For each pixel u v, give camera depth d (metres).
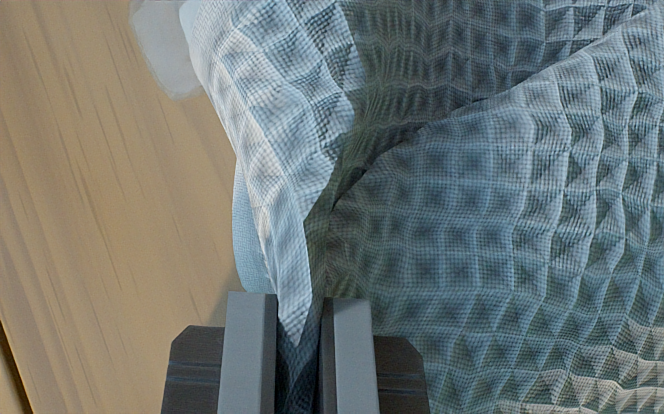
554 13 0.293
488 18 0.285
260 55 0.227
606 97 0.258
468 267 0.245
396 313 0.242
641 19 0.267
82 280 0.383
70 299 0.385
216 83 0.236
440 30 0.273
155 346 0.378
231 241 0.368
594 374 0.259
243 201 0.345
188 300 0.374
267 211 0.223
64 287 0.385
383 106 0.250
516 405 0.252
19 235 0.387
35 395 0.392
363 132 0.239
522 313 0.248
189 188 0.370
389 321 0.241
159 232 0.374
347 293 0.234
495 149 0.252
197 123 0.367
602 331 0.256
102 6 0.371
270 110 0.225
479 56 0.284
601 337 0.257
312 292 0.214
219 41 0.234
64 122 0.378
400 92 0.259
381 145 0.256
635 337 0.261
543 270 0.249
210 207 0.368
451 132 0.255
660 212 0.258
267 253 0.225
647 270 0.258
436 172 0.251
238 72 0.230
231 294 0.220
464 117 0.257
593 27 0.296
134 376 0.382
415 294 0.243
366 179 0.248
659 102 0.261
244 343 0.207
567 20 0.294
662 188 0.258
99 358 0.384
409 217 0.248
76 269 0.383
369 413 0.194
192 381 0.206
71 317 0.385
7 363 0.395
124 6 0.369
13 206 0.386
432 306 0.243
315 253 0.217
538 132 0.253
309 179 0.219
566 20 0.294
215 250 0.370
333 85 0.224
